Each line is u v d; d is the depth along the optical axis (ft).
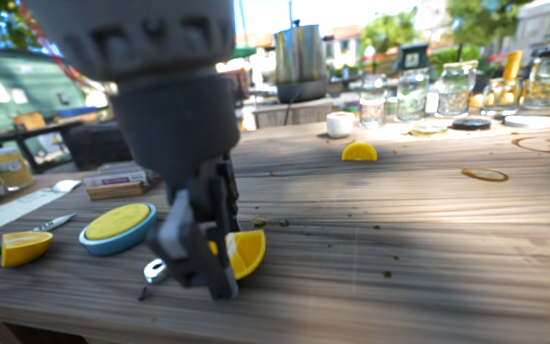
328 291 0.597
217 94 0.422
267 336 0.515
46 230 1.111
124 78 0.375
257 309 0.579
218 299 0.581
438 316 0.502
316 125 2.402
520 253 0.618
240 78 11.162
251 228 0.900
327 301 0.572
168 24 0.309
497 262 0.603
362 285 0.598
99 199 1.394
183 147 0.408
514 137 1.348
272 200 1.079
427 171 1.119
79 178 2.456
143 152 0.418
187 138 0.404
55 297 0.716
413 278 0.596
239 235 0.696
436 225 0.764
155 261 0.755
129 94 0.367
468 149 1.287
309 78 2.816
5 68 17.616
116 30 0.310
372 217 0.853
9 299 0.737
